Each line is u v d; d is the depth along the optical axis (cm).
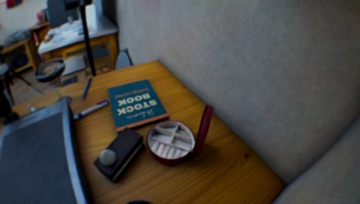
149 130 41.8
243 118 40.3
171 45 58.7
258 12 27.0
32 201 16.6
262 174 34.9
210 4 36.2
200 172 34.4
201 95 53.0
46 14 157.0
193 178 33.2
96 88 52.3
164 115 44.7
